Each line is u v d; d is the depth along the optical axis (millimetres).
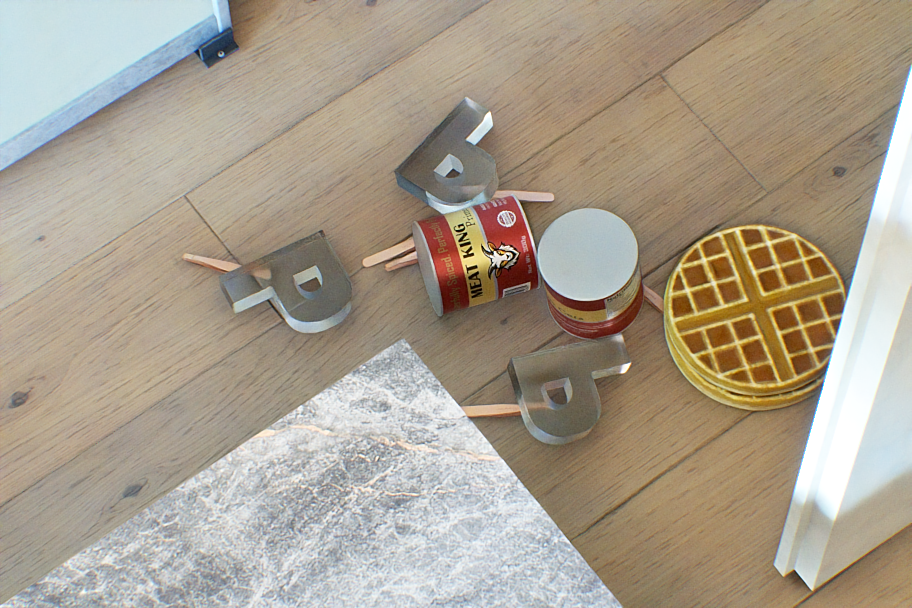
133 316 2468
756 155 2542
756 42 2602
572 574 1582
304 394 2427
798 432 2403
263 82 2587
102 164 2546
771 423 2408
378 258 2490
